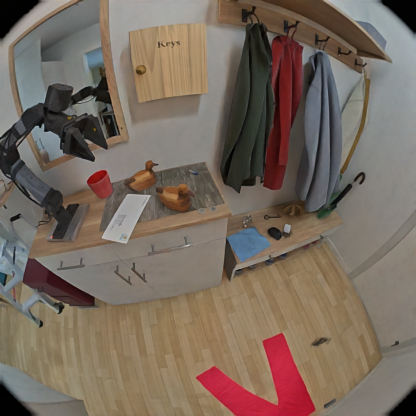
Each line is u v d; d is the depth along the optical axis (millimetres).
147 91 434
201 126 671
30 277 564
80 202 627
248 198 1110
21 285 993
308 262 1354
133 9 211
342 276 1202
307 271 1294
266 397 598
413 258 494
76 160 580
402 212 606
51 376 420
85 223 541
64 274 589
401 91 313
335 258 1345
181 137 685
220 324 1051
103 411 373
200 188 653
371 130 717
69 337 813
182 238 613
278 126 656
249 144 595
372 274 896
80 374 589
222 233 663
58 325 858
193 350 912
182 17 295
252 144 593
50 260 488
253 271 1261
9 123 265
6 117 234
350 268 1165
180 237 605
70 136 257
